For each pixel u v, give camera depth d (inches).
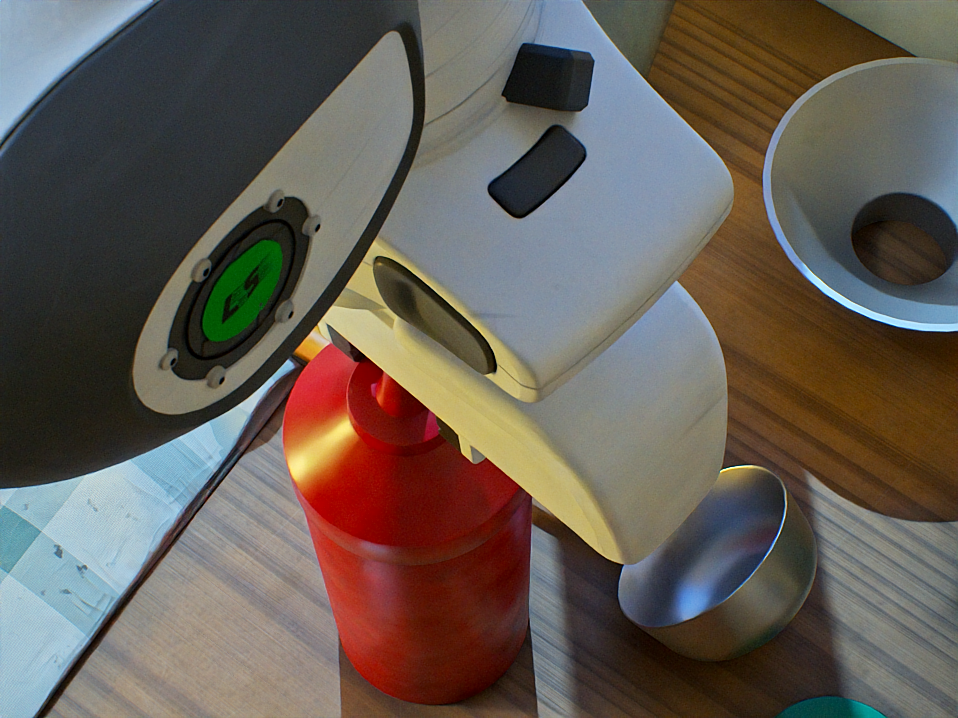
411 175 13.86
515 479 18.11
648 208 14.07
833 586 28.46
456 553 21.71
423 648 25.02
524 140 14.06
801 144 29.59
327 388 21.66
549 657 28.04
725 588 28.19
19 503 29.14
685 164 14.23
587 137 14.15
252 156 9.84
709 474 17.44
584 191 14.02
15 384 9.79
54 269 9.44
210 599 28.58
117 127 9.43
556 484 17.19
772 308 30.68
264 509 29.25
